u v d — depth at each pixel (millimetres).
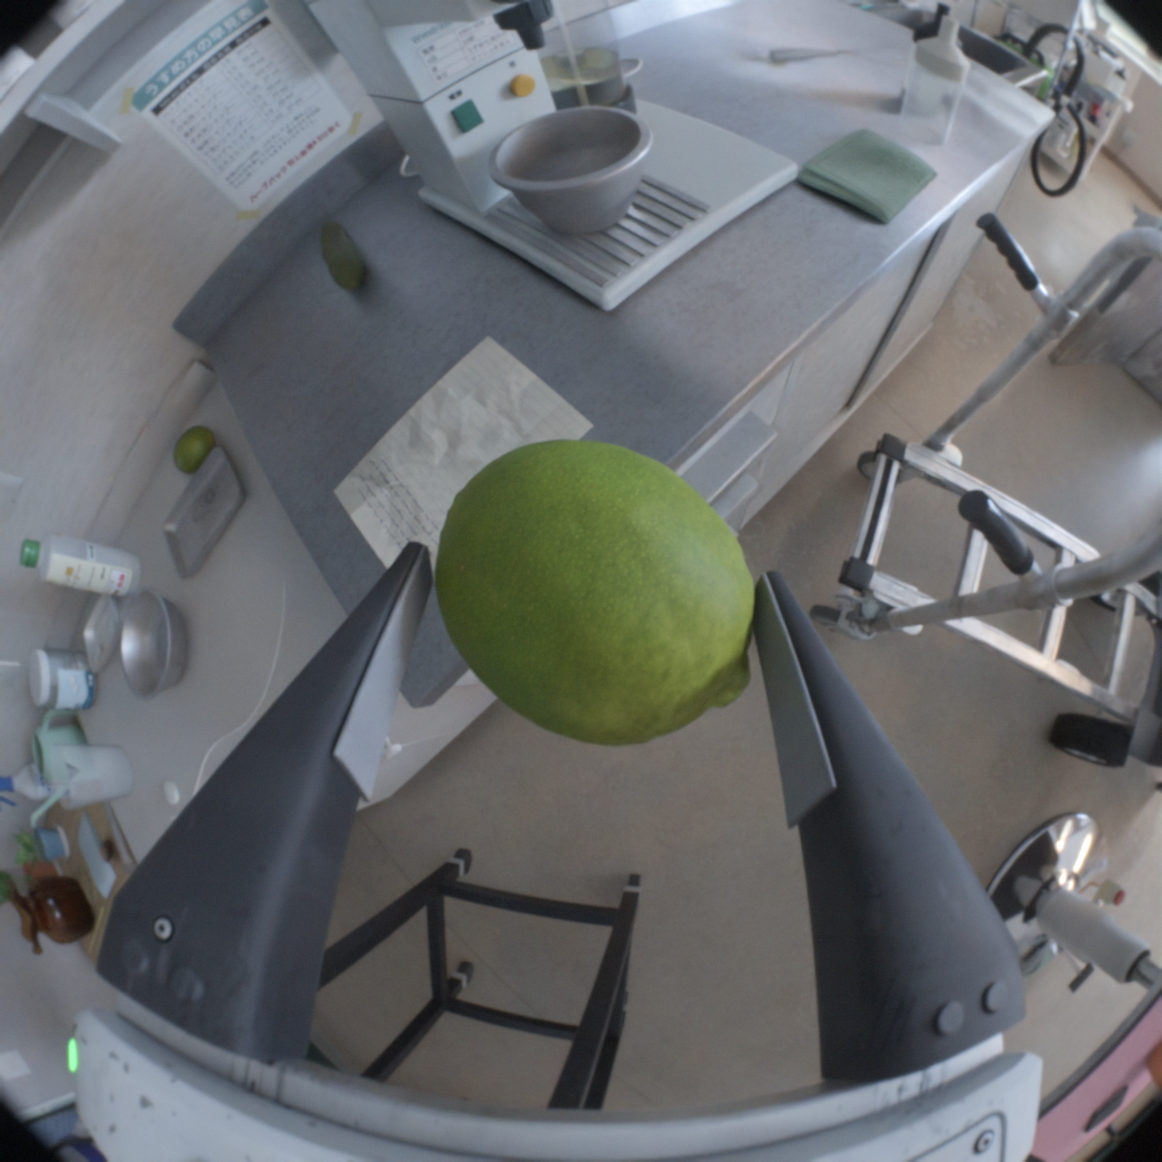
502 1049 1038
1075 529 927
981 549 764
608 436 334
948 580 1010
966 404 649
